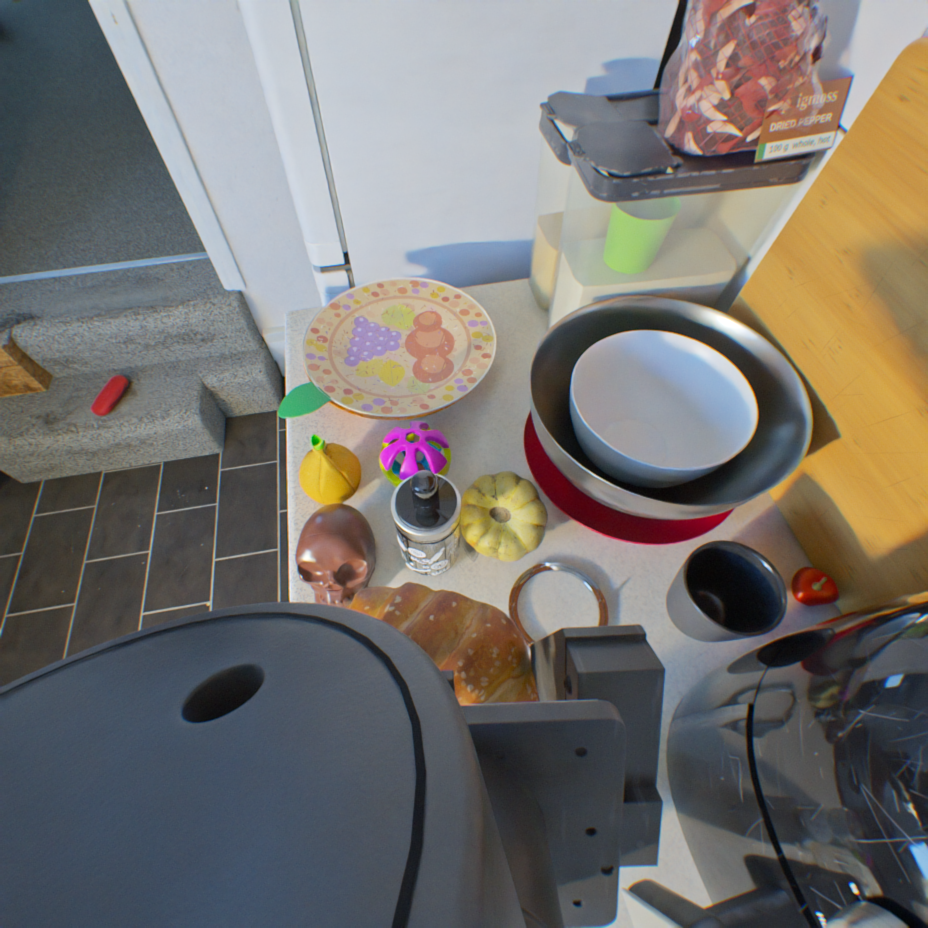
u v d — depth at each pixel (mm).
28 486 1673
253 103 1167
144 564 1520
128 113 2195
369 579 521
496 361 701
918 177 392
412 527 441
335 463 533
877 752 228
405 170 686
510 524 489
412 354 656
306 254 1513
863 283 444
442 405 596
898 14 406
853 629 279
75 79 2390
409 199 721
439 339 670
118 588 1481
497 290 780
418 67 589
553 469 591
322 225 731
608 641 152
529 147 690
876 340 439
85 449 1586
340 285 822
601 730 119
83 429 1545
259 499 1632
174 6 1006
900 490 435
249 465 1703
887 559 454
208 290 1559
